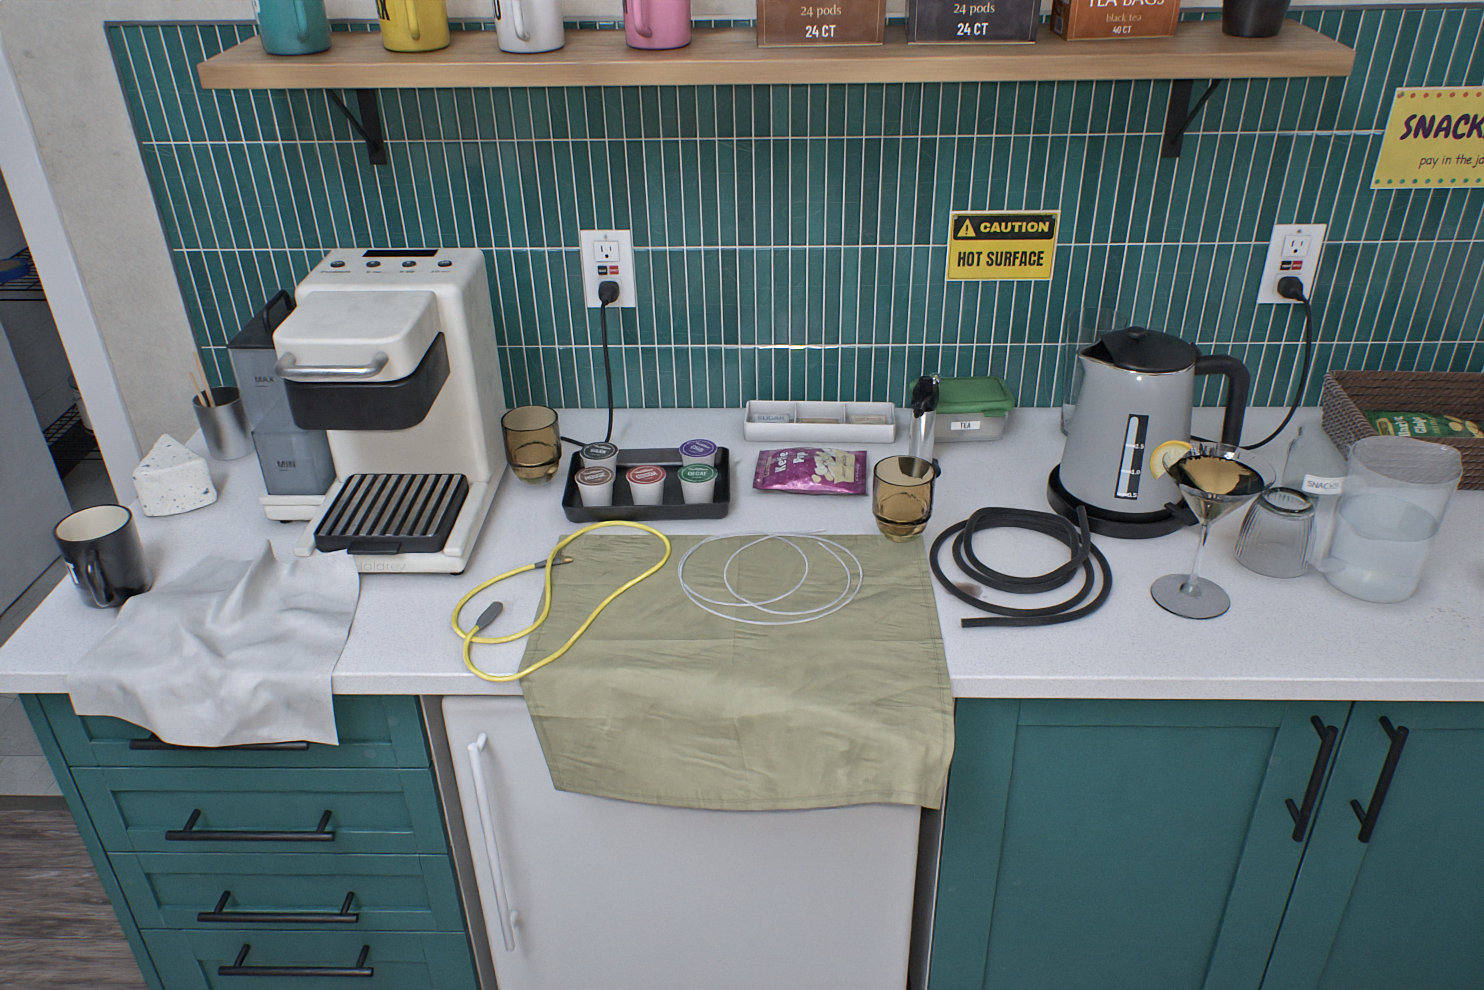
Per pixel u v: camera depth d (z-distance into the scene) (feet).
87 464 11.531
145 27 4.975
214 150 5.238
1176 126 5.051
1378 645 4.176
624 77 4.389
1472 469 4.984
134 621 4.354
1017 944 5.030
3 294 10.511
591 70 4.379
